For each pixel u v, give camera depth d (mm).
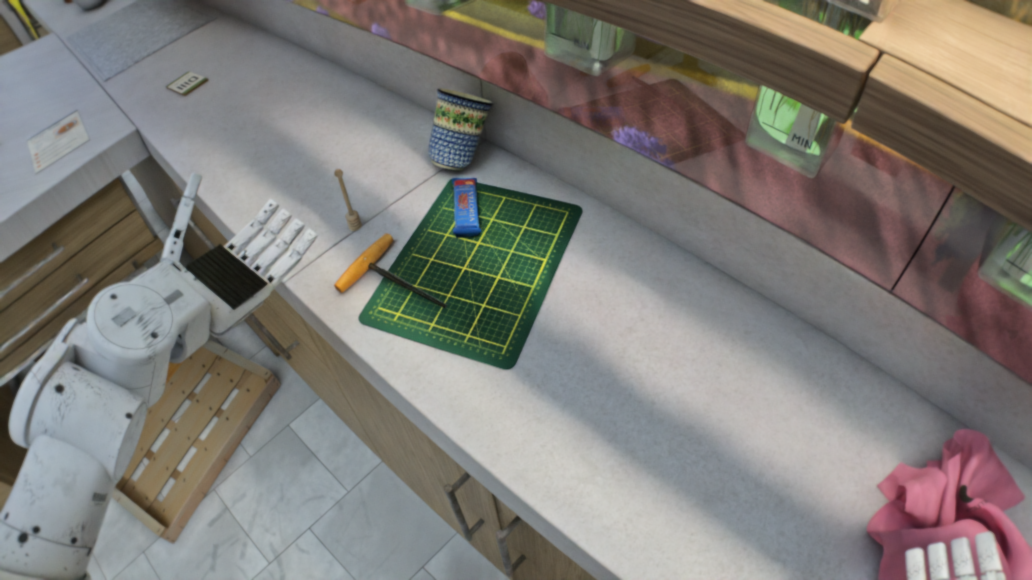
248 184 933
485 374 694
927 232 533
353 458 1581
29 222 971
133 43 1382
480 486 771
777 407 653
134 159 1118
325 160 963
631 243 823
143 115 1115
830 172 578
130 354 403
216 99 1125
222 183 939
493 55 839
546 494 598
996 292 499
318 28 1136
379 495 1512
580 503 591
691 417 650
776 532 558
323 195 905
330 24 1093
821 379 673
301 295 776
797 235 662
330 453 1590
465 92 937
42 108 1205
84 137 1082
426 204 883
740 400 661
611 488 601
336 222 865
